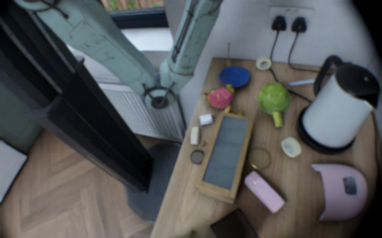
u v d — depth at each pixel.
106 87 1.159
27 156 1.933
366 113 0.362
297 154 0.489
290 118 0.589
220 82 0.740
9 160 1.687
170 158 1.307
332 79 0.404
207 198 0.503
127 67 0.473
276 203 0.435
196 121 0.655
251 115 0.625
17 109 1.759
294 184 0.475
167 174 1.245
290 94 0.642
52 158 1.846
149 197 1.179
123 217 1.384
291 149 0.517
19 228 1.458
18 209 1.573
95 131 0.704
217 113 0.657
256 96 0.666
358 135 0.505
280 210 0.448
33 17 0.430
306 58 0.692
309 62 0.700
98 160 0.772
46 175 1.738
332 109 0.413
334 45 0.605
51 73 0.511
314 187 0.459
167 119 1.249
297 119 0.564
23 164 1.879
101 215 1.421
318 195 0.445
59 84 0.542
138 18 1.006
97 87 0.713
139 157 1.091
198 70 0.940
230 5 0.632
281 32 0.647
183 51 0.454
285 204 0.453
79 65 0.612
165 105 0.583
